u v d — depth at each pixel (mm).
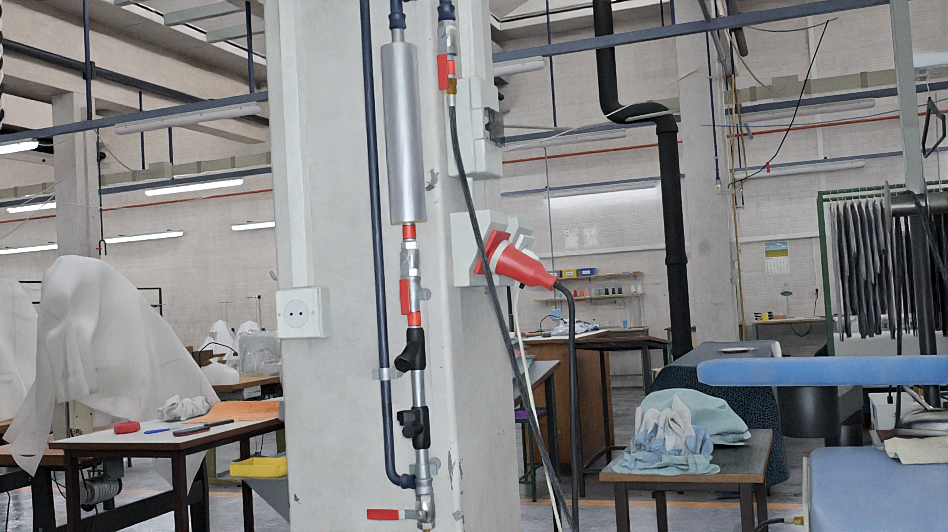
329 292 1596
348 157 1589
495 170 1585
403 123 1466
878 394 2819
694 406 2552
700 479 2169
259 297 7668
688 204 7810
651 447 2253
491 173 1569
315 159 1612
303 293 1563
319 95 1612
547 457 1492
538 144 10223
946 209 2076
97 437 2772
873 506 1400
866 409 7150
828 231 11076
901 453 1705
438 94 1549
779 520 2061
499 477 1702
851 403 2058
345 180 1590
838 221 5964
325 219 1602
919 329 2394
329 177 1601
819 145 11133
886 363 1758
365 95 1515
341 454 1581
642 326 11486
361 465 1567
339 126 1596
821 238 5960
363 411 1568
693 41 7823
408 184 1462
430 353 1525
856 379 1782
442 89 1438
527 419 5499
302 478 1608
